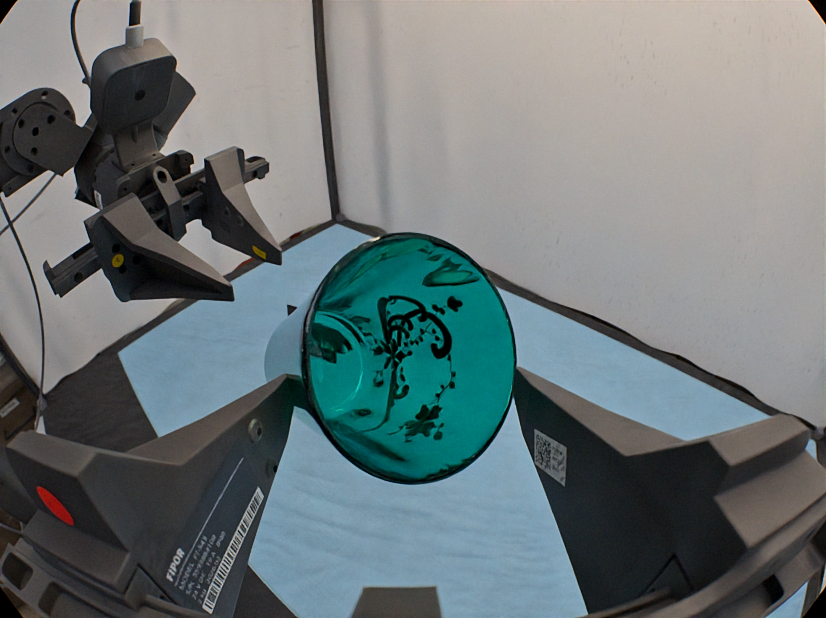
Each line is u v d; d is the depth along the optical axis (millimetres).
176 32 484
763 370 477
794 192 324
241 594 315
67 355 546
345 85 793
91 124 164
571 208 614
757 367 488
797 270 368
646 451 56
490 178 707
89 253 146
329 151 917
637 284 605
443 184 776
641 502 51
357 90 787
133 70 124
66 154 150
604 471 63
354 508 420
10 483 164
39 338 486
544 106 546
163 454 59
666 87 400
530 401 98
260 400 89
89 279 558
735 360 517
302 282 804
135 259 169
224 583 61
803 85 232
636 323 639
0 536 408
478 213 773
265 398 91
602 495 63
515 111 591
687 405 511
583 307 711
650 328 616
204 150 669
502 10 489
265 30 635
